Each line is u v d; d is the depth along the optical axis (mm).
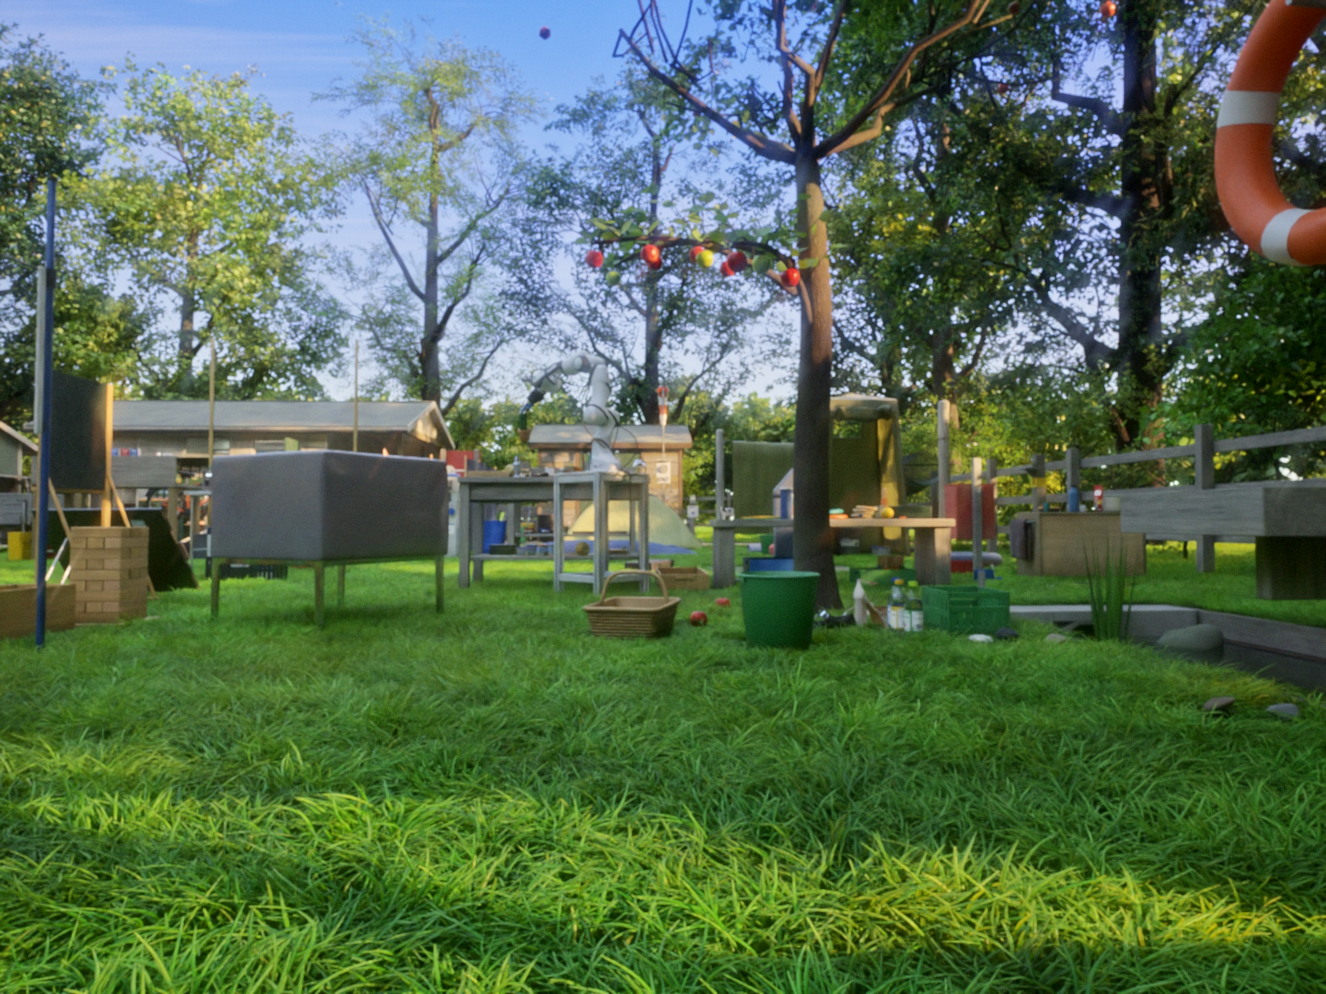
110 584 3629
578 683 2146
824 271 3952
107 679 2290
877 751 1530
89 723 1808
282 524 3383
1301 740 1675
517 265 24523
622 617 3097
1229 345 6812
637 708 1875
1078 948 893
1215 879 1034
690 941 891
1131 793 1291
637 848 1093
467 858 1130
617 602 3510
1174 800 1266
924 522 5350
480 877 999
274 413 18014
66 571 5558
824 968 830
